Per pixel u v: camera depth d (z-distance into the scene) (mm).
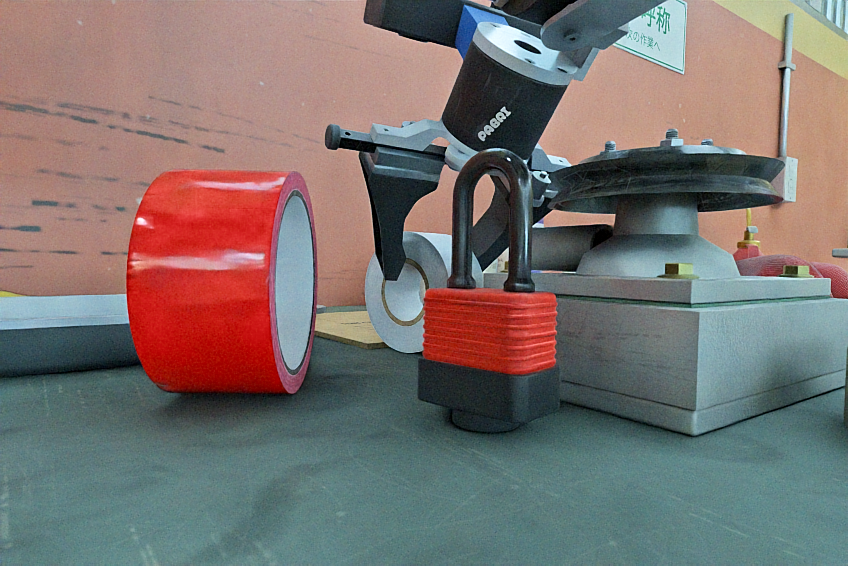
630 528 126
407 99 806
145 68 600
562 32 250
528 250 192
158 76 608
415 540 119
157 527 123
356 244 765
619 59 1107
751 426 209
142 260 200
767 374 226
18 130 537
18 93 536
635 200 277
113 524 125
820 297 278
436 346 203
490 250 365
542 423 208
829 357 267
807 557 116
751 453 179
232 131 658
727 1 1359
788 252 1641
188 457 167
